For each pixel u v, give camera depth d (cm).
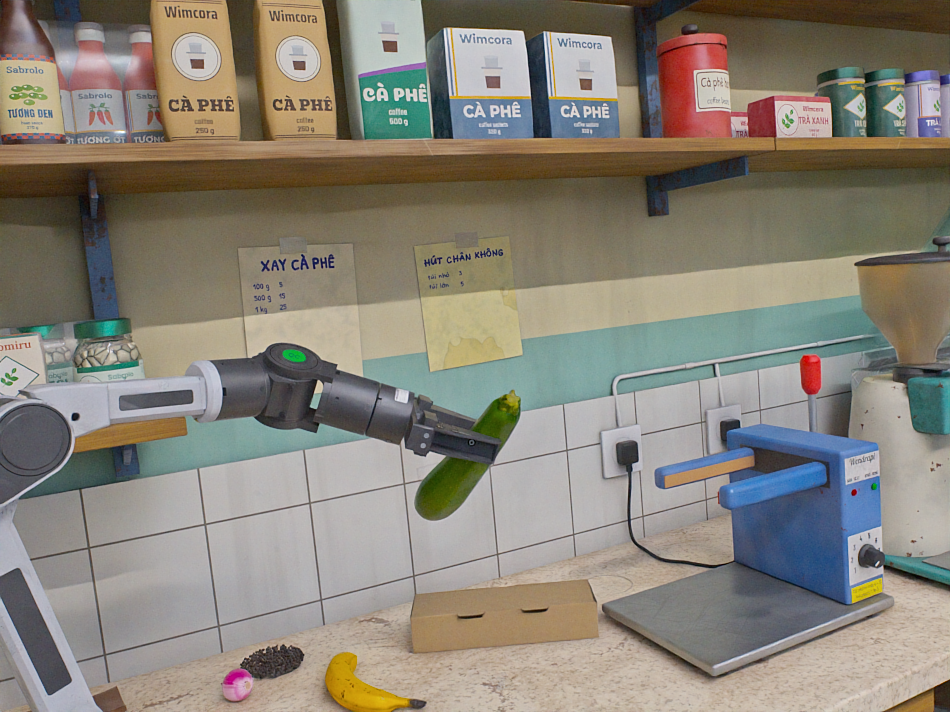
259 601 115.8
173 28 87.8
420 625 107.9
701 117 118.4
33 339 84.3
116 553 107.0
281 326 116.2
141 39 99.9
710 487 152.3
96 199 85.1
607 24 138.5
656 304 146.0
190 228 110.3
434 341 126.9
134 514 107.8
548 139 103.1
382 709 92.3
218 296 112.4
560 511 137.7
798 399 161.4
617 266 141.9
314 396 119.1
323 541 119.5
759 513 116.9
